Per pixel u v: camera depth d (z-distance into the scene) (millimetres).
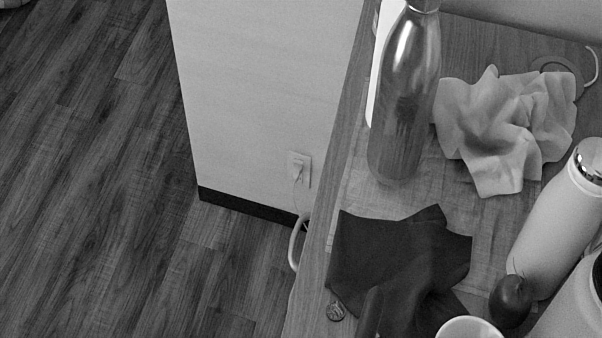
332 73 1284
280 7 1201
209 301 1628
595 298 544
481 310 755
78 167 1864
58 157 1883
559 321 590
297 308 754
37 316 1600
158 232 1742
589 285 553
